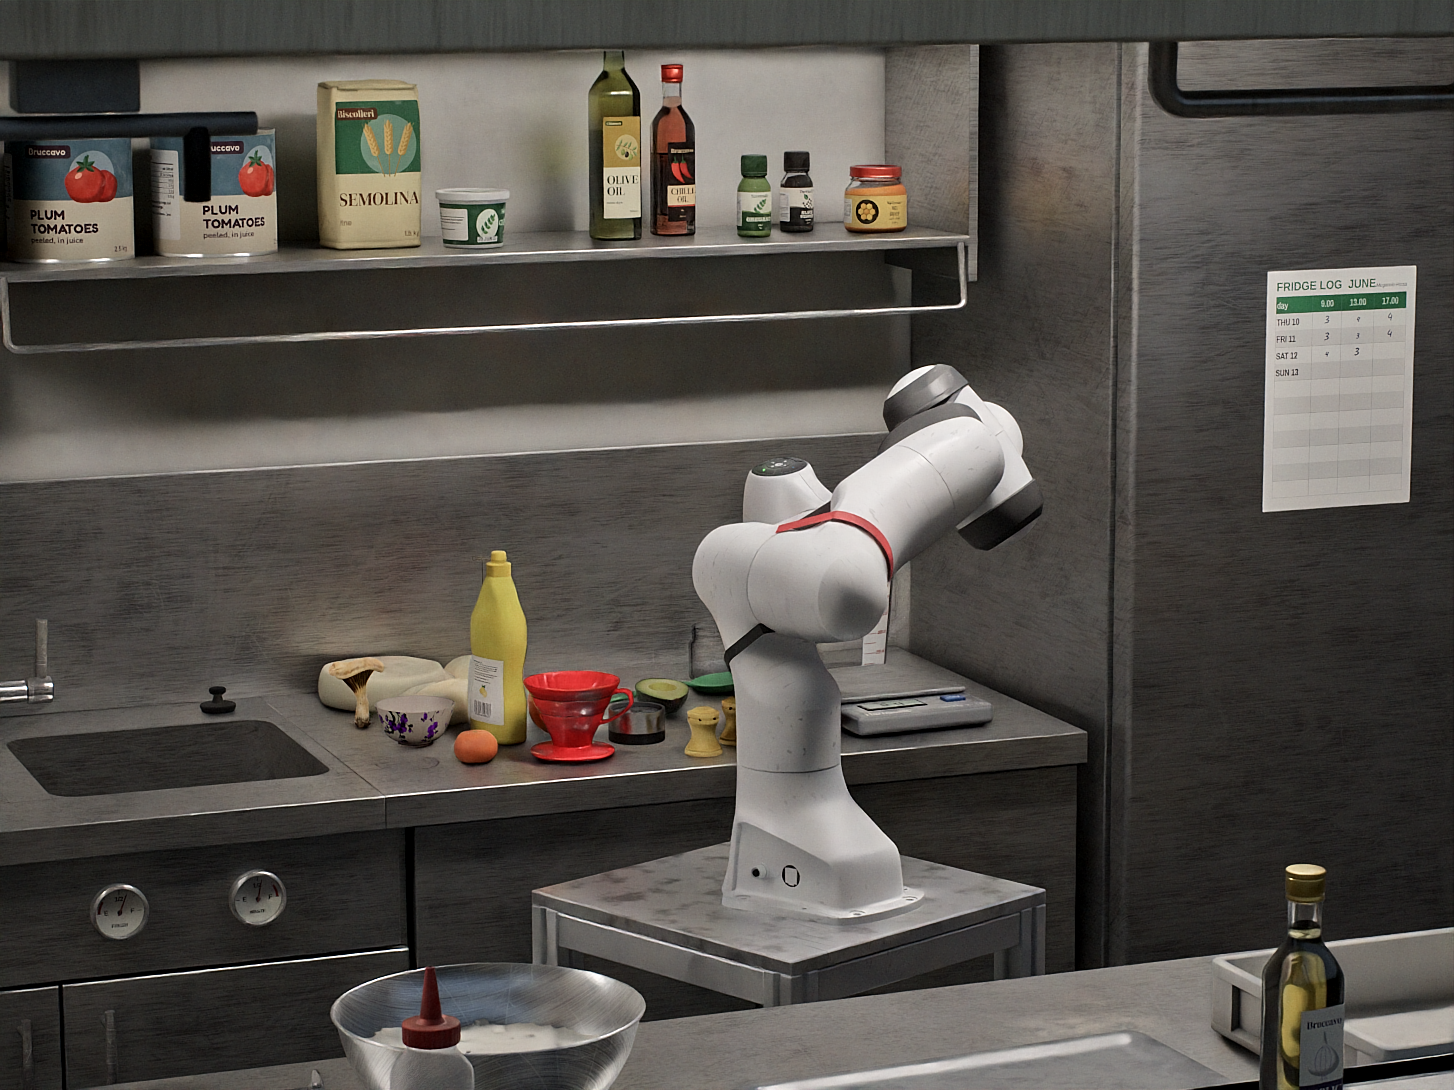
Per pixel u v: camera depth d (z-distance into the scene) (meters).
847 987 3.716
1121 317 4.473
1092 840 4.636
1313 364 4.544
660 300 4.918
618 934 3.832
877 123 4.993
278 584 4.772
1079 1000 3.436
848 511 3.843
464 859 4.314
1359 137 4.518
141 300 4.660
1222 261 4.475
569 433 4.900
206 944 4.214
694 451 4.956
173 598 4.723
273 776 4.648
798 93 4.944
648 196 4.888
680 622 4.988
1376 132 4.526
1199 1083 3.158
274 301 4.724
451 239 4.598
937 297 4.968
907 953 3.775
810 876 3.816
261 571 4.761
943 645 5.024
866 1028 3.350
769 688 3.839
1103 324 4.514
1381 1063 2.951
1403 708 4.673
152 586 4.711
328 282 4.746
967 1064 3.212
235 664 4.768
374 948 4.305
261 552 4.757
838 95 4.965
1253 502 4.545
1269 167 4.479
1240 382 4.511
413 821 4.262
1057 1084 3.156
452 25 1.816
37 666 4.605
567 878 4.366
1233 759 4.593
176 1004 4.212
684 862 4.034
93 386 4.655
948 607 5.000
